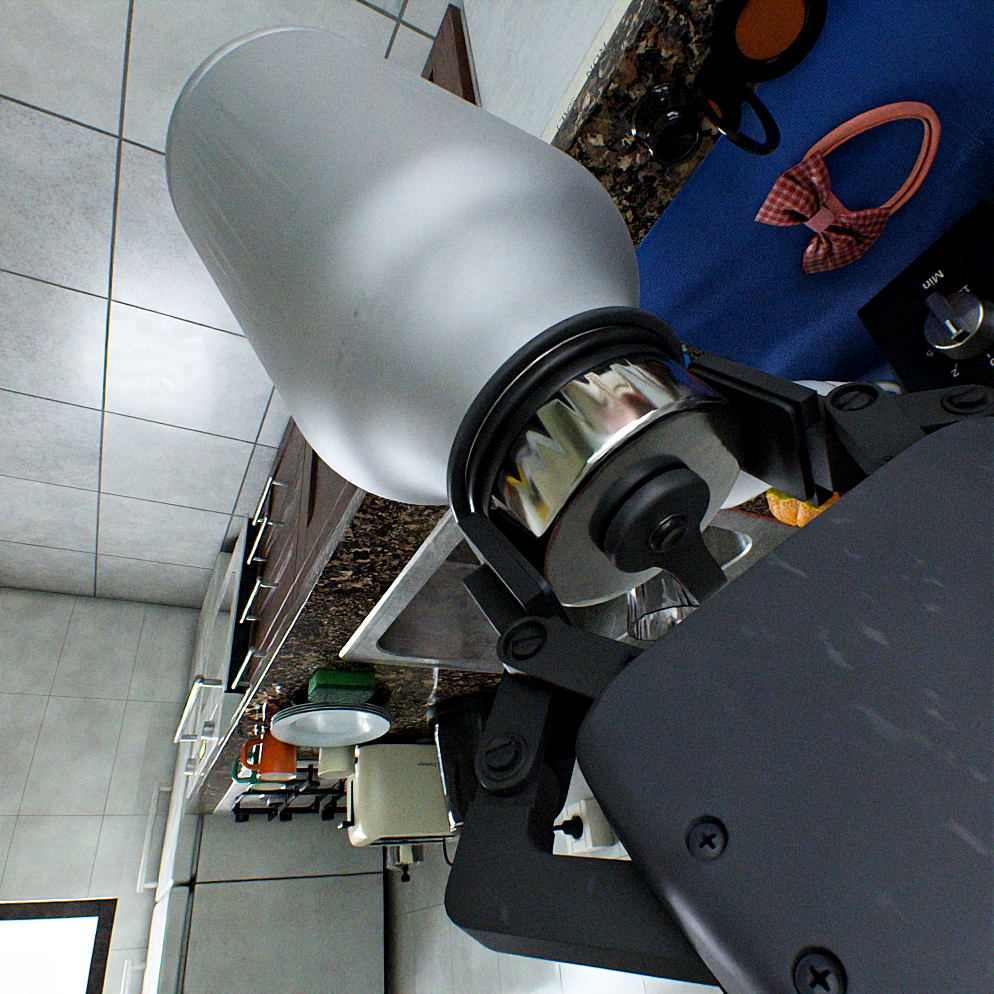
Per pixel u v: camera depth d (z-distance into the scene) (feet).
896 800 0.239
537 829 0.364
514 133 0.588
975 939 0.202
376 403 0.578
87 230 4.367
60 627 7.994
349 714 3.824
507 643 0.431
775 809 0.258
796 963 0.226
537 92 1.927
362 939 6.122
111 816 7.213
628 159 1.330
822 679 0.287
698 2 1.108
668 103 1.196
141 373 5.447
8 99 3.657
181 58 3.609
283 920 5.907
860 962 0.213
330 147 0.597
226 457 6.445
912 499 0.344
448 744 3.903
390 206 0.526
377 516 2.290
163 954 5.370
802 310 1.714
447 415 0.538
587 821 3.793
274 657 3.192
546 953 0.325
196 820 6.016
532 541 0.484
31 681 7.539
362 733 4.043
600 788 0.311
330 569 2.553
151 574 8.078
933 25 1.167
